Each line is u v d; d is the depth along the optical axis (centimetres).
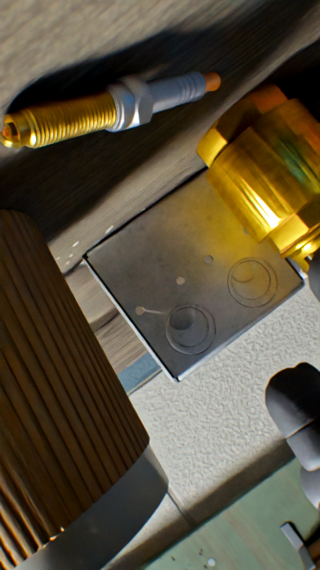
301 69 25.4
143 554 70.1
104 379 16.6
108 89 13.3
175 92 14.6
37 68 11.5
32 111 12.1
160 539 70.0
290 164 22.2
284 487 65.4
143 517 15.2
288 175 22.3
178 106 19.1
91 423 15.3
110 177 20.9
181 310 28.5
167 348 28.1
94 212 23.6
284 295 28.7
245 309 28.5
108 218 26.1
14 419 14.1
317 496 15.6
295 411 15.7
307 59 24.6
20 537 13.7
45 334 15.4
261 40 18.7
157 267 28.7
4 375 14.2
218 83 15.9
